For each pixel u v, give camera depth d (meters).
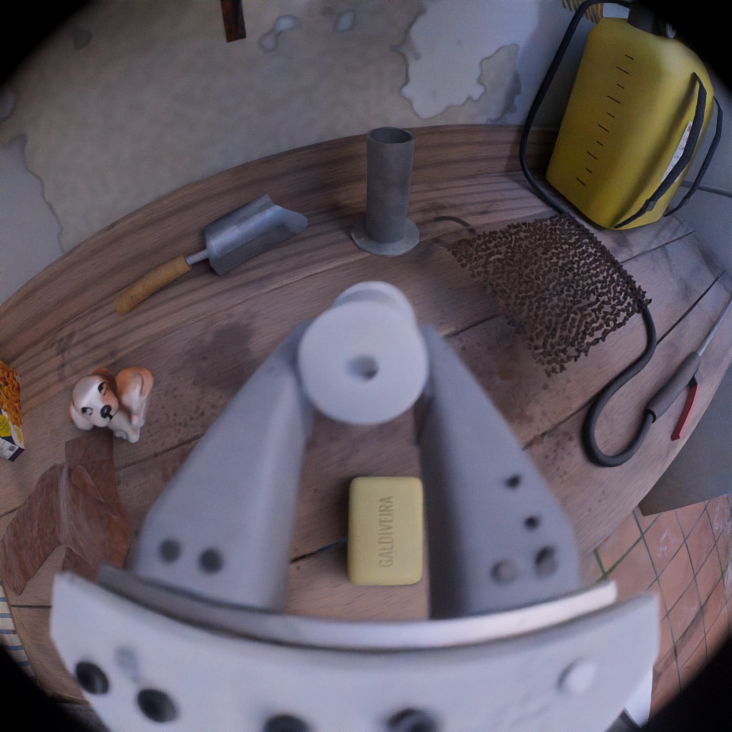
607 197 0.349
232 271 0.354
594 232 0.401
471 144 0.390
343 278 0.344
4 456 0.218
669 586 0.741
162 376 0.292
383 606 0.204
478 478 0.057
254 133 0.303
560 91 0.360
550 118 0.414
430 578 0.058
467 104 0.360
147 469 0.250
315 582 0.213
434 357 0.084
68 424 0.264
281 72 0.249
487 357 0.301
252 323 0.319
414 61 0.283
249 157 0.328
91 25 0.090
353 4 0.194
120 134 0.218
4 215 0.182
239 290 0.340
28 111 0.117
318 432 0.270
